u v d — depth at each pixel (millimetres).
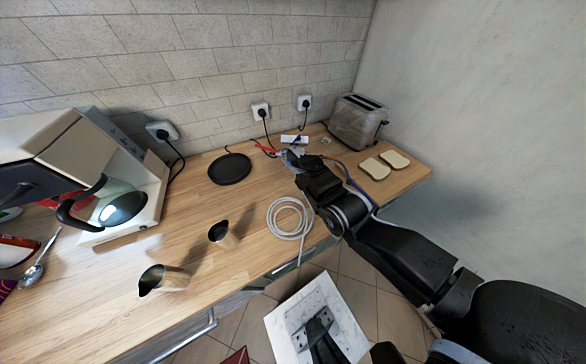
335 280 1084
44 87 354
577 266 365
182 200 504
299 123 827
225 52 474
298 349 543
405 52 550
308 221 459
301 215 466
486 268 550
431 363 115
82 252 388
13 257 346
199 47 438
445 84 482
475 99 434
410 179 554
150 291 264
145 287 281
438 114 527
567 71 298
